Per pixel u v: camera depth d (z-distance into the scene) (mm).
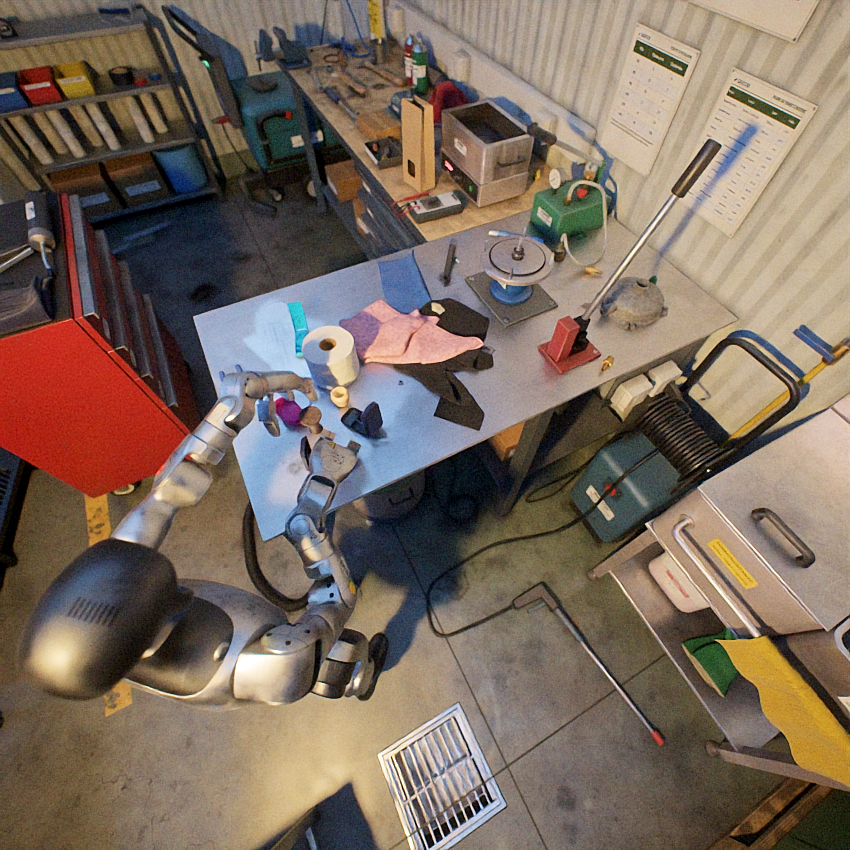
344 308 1218
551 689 1472
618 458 1427
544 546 1734
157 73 2435
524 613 1600
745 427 1282
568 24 1330
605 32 1236
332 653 908
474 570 1681
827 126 890
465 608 1607
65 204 1424
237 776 1343
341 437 993
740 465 977
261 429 1003
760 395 1246
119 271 1659
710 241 1200
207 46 2292
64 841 1262
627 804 1314
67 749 1376
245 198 3024
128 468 1656
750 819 1282
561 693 1466
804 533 893
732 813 1305
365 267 1314
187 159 2735
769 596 885
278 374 829
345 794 1322
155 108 2573
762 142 994
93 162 2514
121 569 421
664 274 1309
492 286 1237
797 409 1169
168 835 1270
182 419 1630
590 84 1345
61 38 2103
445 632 1564
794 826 1173
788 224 1017
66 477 1545
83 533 1747
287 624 596
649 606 1455
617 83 1263
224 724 1414
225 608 578
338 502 909
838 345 983
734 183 1082
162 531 660
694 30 1038
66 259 1272
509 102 1629
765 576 874
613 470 1421
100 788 1326
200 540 1736
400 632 1563
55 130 2458
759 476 962
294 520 728
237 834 1272
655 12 1100
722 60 1011
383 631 1564
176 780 1337
